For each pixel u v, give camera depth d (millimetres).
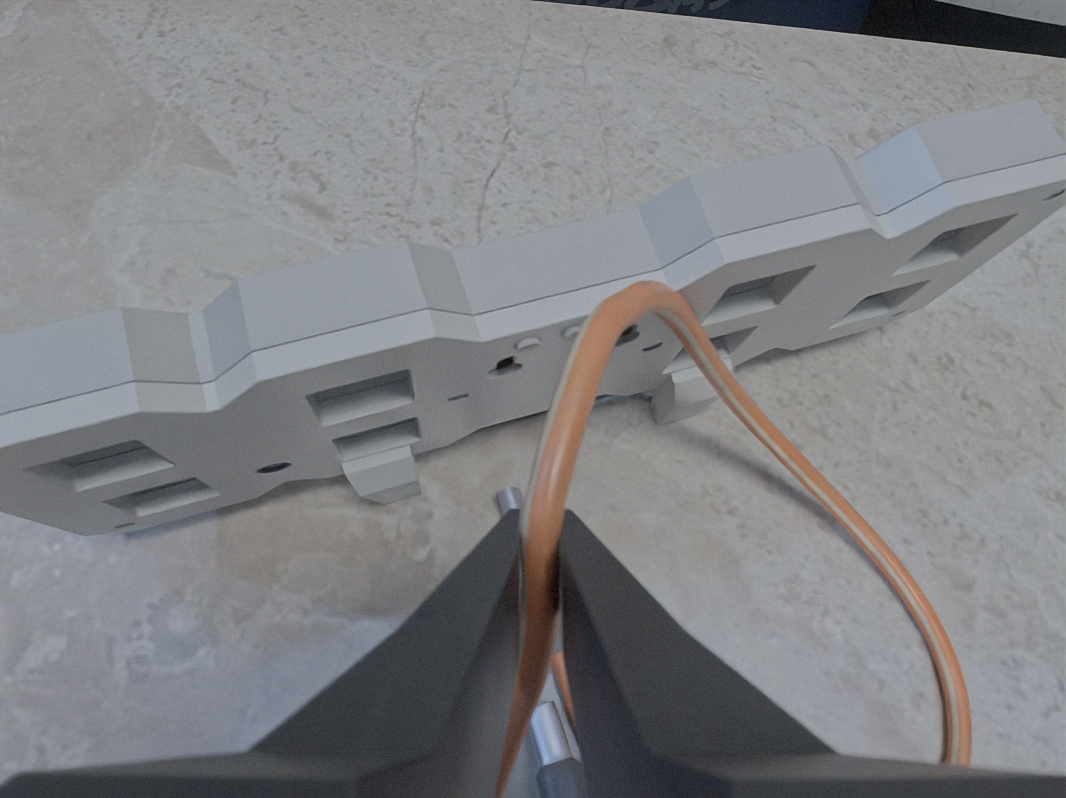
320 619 222
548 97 313
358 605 224
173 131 299
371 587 226
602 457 246
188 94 308
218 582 225
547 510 112
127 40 320
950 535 239
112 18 326
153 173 290
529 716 123
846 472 247
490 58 322
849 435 253
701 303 175
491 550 109
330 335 145
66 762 203
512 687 111
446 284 156
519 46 326
